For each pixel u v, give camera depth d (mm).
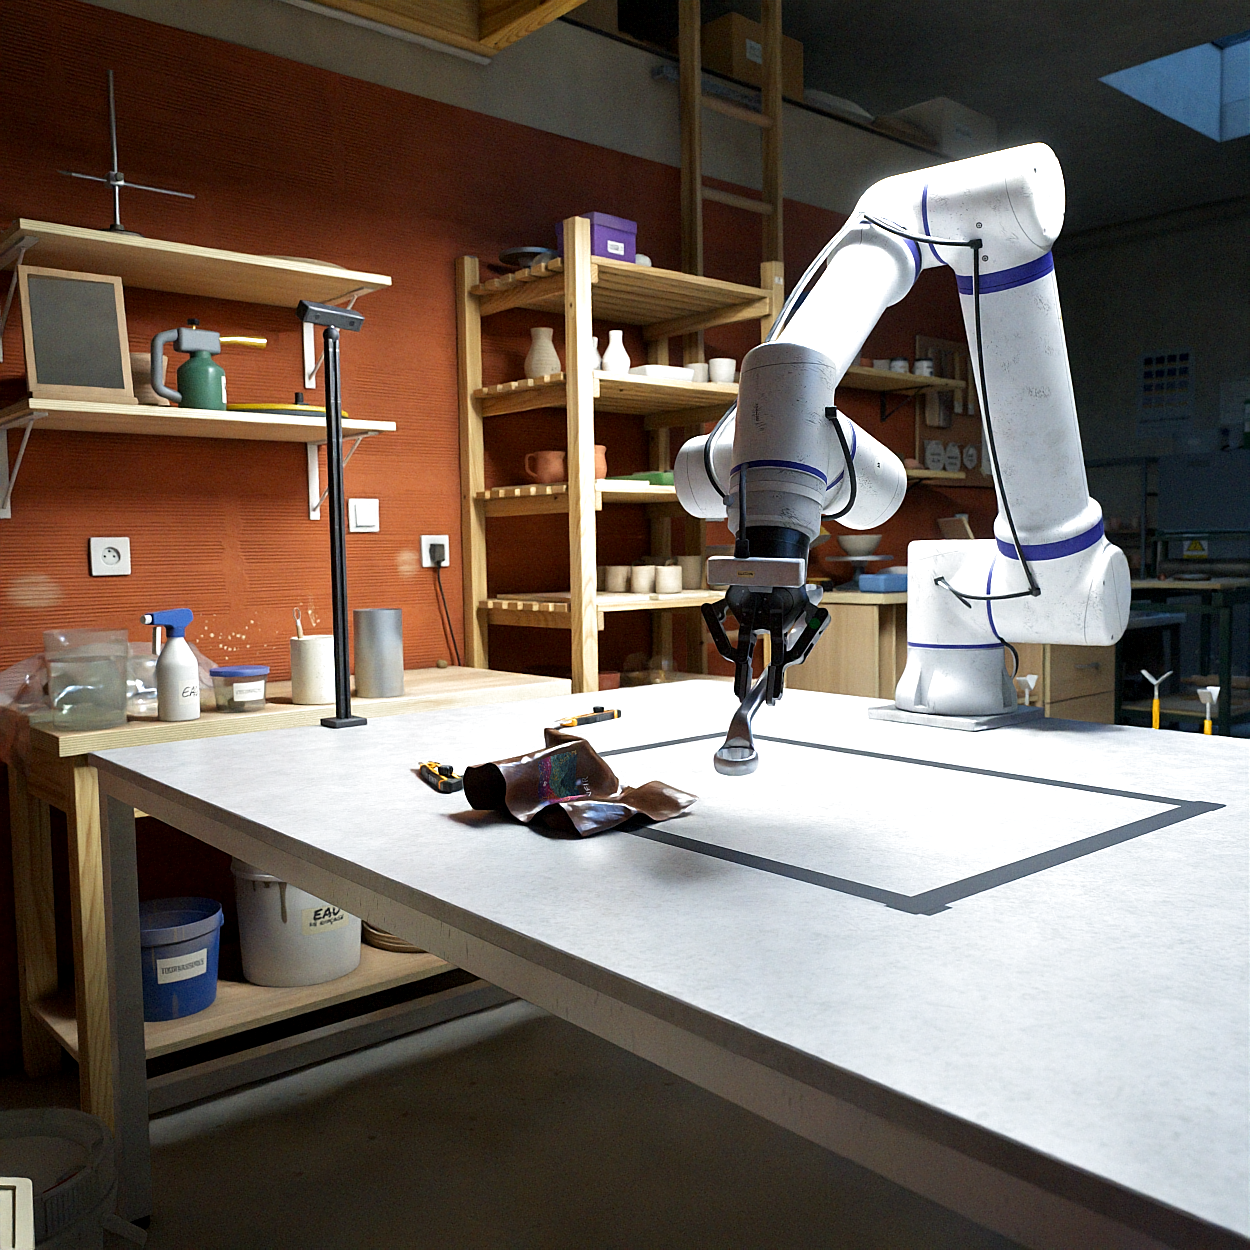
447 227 2986
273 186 2677
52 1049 2368
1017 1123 598
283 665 2740
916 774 1503
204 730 2115
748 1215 1830
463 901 991
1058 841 1157
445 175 2976
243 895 2398
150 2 2486
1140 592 5705
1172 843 1142
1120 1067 659
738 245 3688
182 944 2221
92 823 2023
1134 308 8104
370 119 2832
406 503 2939
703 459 1363
